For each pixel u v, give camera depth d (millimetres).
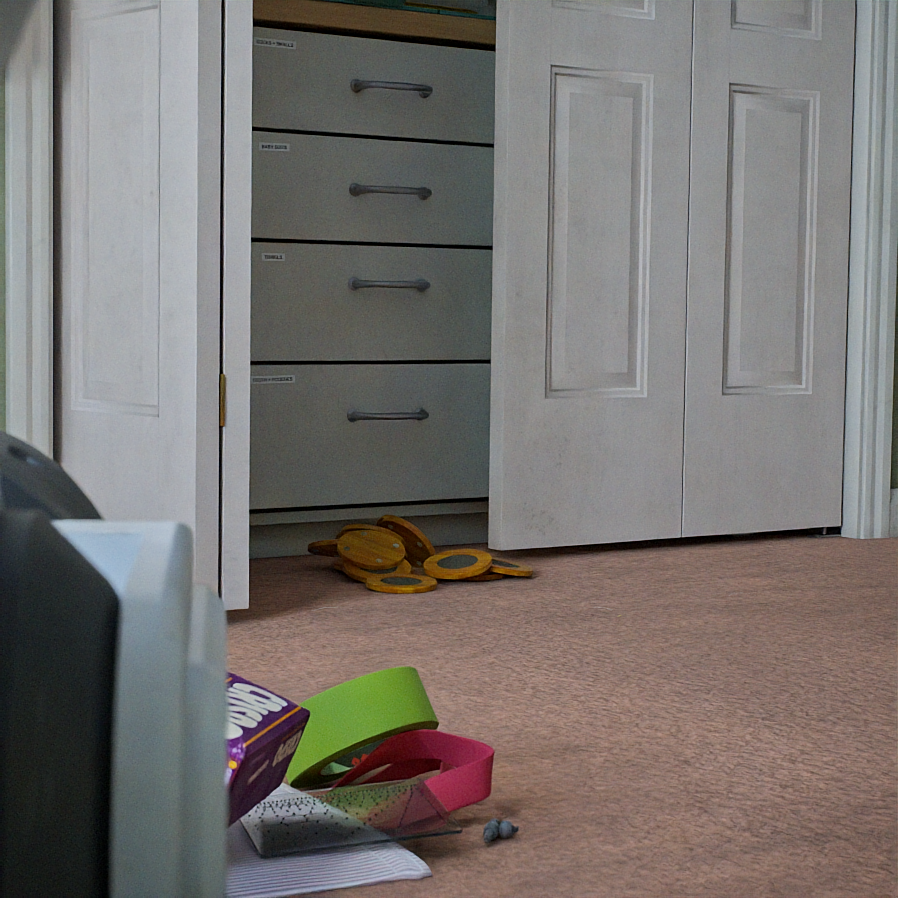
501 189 3128
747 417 3441
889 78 3524
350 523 3266
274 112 3068
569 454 3223
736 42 3370
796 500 3521
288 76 3078
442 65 3239
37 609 402
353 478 3194
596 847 1503
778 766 1779
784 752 1835
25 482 604
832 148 3514
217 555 2494
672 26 3287
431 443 3276
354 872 1408
